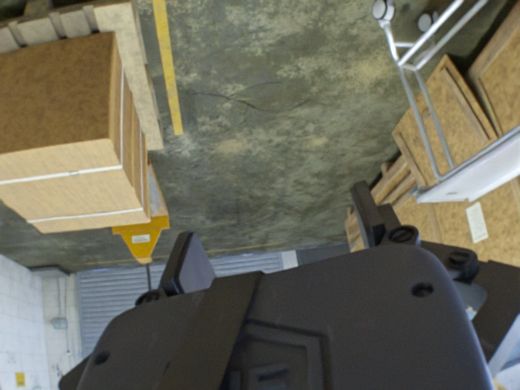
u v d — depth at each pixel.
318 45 2.032
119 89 1.620
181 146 2.827
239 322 0.093
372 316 0.085
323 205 4.499
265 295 0.104
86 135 1.345
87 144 1.354
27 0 1.403
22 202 1.702
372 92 2.512
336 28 1.920
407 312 0.082
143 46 1.816
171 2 1.618
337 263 0.106
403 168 3.284
